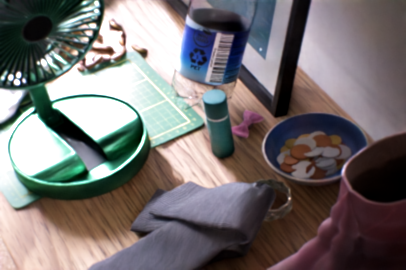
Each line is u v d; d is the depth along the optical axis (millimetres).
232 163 1046
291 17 989
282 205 994
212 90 999
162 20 1245
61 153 1047
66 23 955
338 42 1082
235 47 1034
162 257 943
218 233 938
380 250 796
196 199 975
